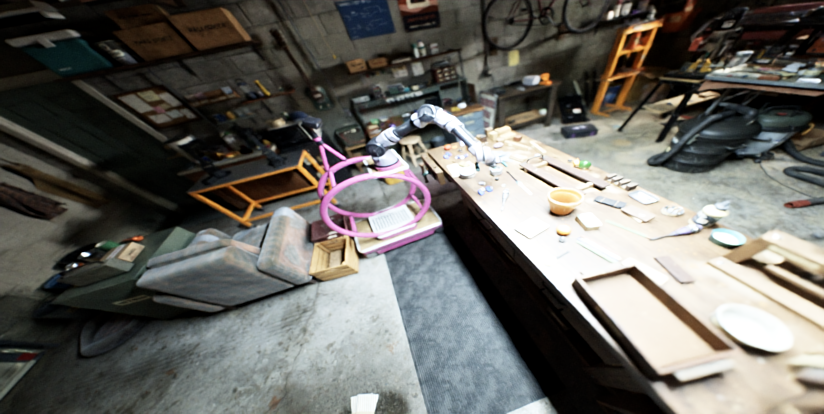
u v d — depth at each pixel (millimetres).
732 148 1892
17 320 1841
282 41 2250
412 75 2894
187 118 2520
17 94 2066
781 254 638
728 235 840
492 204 1220
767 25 2637
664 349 621
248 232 2065
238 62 2311
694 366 544
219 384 1454
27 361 1766
